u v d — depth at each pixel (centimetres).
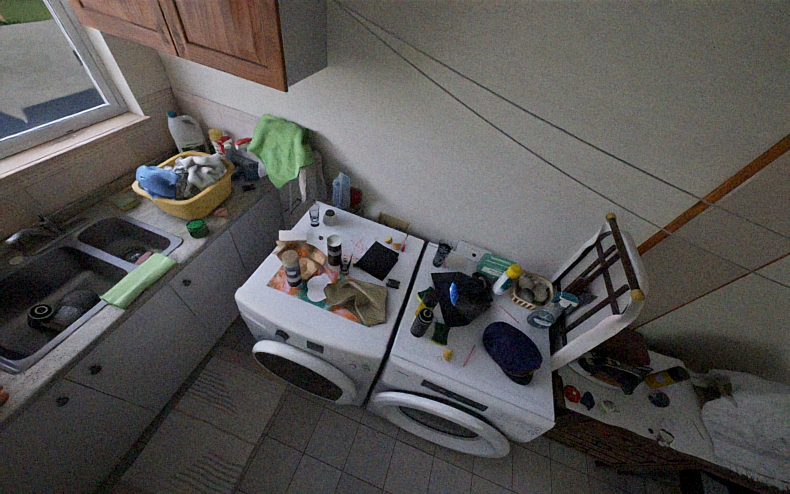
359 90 121.6
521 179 125.6
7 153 112.5
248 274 187.8
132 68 134.5
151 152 156.3
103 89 135.0
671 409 137.2
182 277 133.3
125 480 140.5
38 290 119.6
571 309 128.2
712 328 148.1
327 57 116.4
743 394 126.2
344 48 111.8
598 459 168.2
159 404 149.9
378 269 134.0
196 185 134.8
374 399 132.3
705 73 83.7
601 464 176.8
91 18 104.0
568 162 114.0
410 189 149.8
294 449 160.6
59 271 124.5
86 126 133.1
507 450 116.6
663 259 126.2
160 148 160.3
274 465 154.6
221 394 171.4
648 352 156.6
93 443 119.1
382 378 119.8
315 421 171.1
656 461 142.7
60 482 111.0
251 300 114.7
